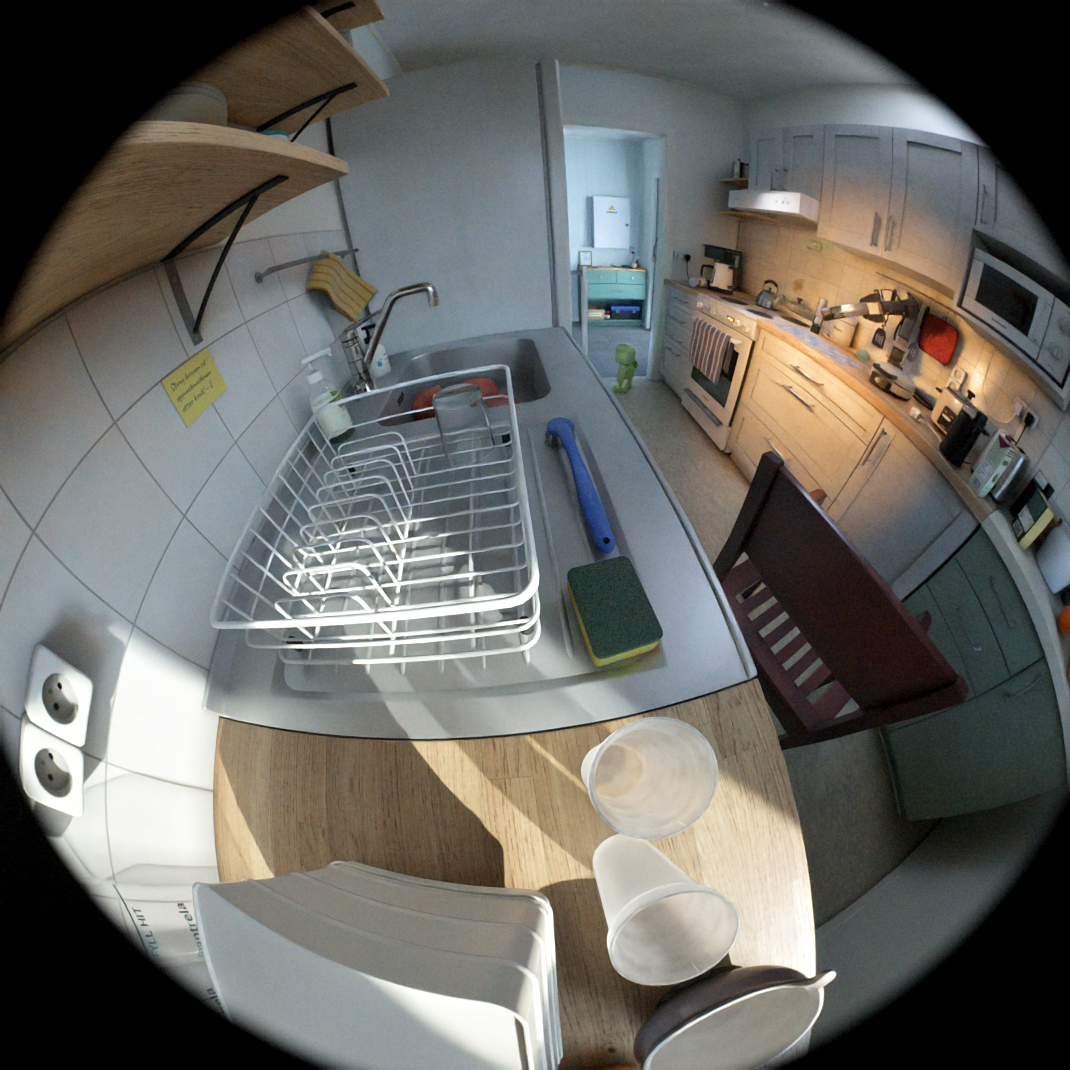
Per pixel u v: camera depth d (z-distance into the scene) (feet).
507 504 1.396
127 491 0.492
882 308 1.980
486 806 0.674
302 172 0.453
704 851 0.537
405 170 1.523
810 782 2.381
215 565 0.937
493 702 0.869
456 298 2.683
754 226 4.393
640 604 0.952
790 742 1.921
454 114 1.141
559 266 2.566
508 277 2.599
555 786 0.708
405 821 0.629
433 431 1.792
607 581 1.011
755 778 0.647
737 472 5.799
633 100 2.466
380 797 0.669
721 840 0.548
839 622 1.335
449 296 2.651
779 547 1.709
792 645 2.246
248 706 0.798
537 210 2.082
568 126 3.146
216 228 0.467
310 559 1.264
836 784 2.247
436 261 2.339
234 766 0.635
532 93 1.042
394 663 0.970
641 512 1.304
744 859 0.492
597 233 9.368
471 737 0.816
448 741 0.794
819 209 2.149
